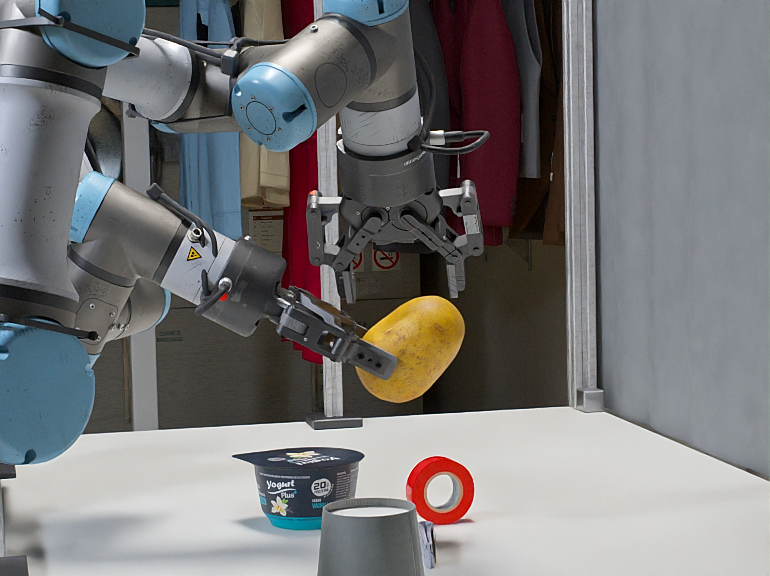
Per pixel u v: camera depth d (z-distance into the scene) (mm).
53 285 1102
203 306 1455
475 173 4246
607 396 2259
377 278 6183
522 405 5469
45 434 1089
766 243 1776
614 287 2212
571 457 1924
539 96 4585
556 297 5116
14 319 1069
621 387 2192
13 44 1113
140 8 1139
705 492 1723
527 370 5406
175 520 1650
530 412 2240
